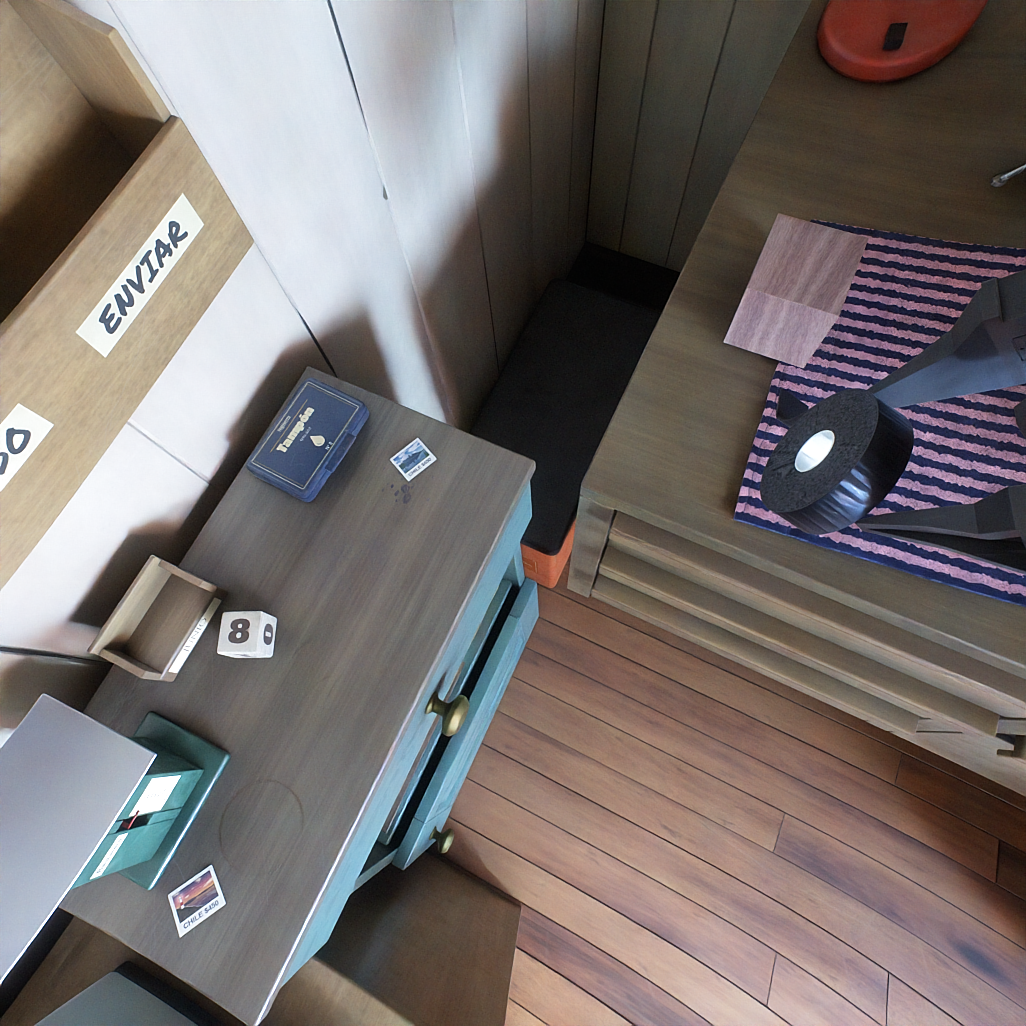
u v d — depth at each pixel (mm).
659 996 1095
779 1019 1081
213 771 482
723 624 742
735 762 1198
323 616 522
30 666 479
